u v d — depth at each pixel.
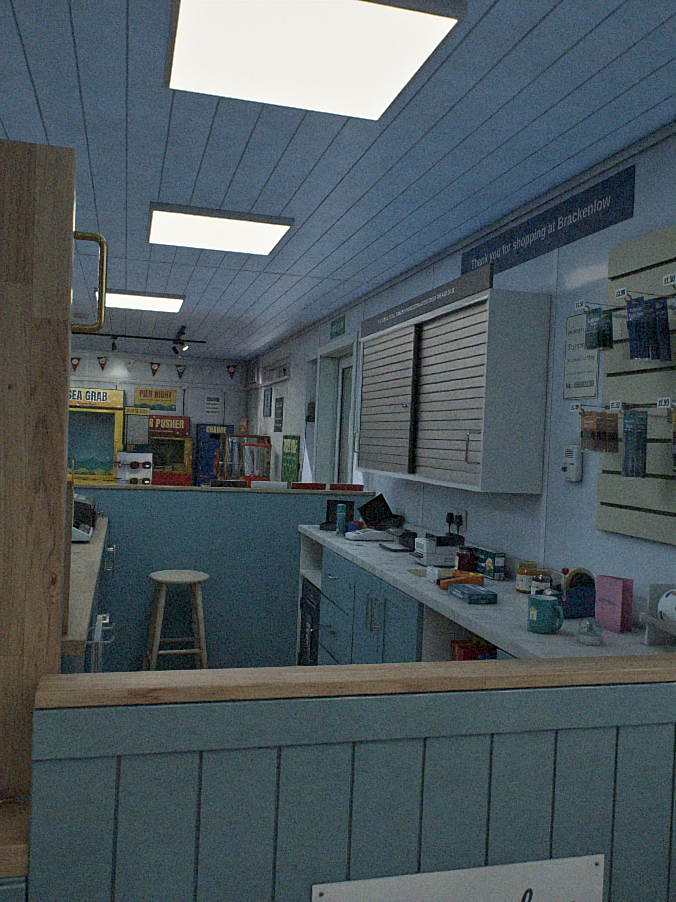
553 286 2.876
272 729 0.992
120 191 3.156
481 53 1.916
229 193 3.119
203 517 4.542
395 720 1.035
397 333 3.812
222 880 0.986
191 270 4.631
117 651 4.432
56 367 0.966
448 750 1.062
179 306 5.752
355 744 1.028
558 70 1.985
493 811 1.081
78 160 2.812
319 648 4.058
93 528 3.887
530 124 2.325
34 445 0.974
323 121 2.370
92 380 9.571
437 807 1.059
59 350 0.964
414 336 3.579
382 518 4.399
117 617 4.429
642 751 1.141
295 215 3.387
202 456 9.636
